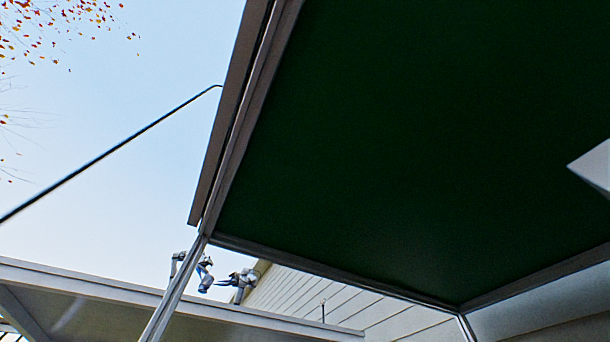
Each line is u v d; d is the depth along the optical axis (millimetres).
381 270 782
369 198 557
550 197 548
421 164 489
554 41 339
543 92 388
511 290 815
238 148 430
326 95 395
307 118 423
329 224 624
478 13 319
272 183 529
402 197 554
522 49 347
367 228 633
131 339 1408
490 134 440
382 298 1496
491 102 400
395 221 612
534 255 711
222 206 549
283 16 303
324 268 753
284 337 1346
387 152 470
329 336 1227
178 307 994
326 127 435
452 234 646
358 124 430
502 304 906
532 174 503
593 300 702
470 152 468
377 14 321
